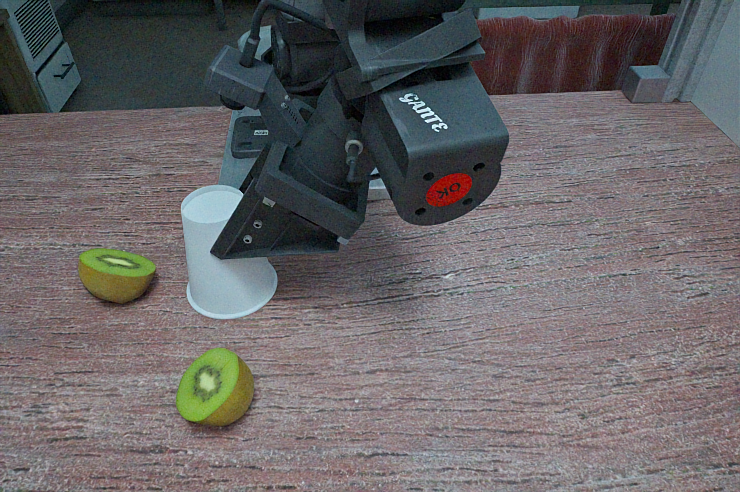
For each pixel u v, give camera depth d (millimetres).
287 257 517
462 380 418
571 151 648
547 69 1152
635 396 407
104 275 439
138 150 651
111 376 421
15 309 470
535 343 443
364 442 381
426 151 268
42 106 2080
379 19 279
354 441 382
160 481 361
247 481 361
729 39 659
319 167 366
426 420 393
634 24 1101
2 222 555
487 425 390
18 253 521
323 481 361
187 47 2842
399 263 511
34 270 505
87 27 3040
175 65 2686
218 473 365
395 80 281
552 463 370
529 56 1129
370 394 409
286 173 377
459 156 276
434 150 269
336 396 408
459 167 283
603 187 596
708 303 474
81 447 379
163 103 2407
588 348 439
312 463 370
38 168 624
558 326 456
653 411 398
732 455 374
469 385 414
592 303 474
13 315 465
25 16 2069
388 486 359
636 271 502
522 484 359
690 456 373
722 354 435
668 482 360
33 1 2129
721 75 676
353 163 321
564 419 394
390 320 461
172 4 3135
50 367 427
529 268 506
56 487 358
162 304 474
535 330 453
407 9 274
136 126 691
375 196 576
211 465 369
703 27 676
